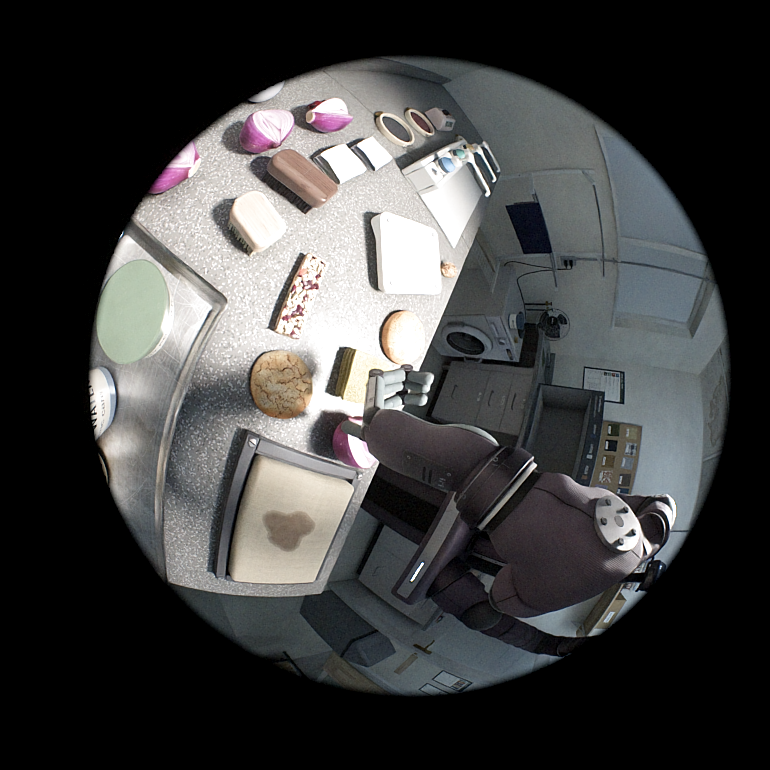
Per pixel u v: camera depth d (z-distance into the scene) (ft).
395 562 4.487
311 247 0.782
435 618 3.019
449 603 1.188
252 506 0.581
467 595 1.214
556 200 2.678
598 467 4.529
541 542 0.270
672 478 2.555
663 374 4.008
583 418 5.127
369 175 0.898
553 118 1.102
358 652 1.973
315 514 0.792
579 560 0.196
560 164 1.923
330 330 0.922
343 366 0.968
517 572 0.311
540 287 4.938
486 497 0.369
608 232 2.522
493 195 3.287
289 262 0.725
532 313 5.929
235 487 0.578
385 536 5.050
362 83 0.527
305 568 0.730
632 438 4.147
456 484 0.474
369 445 0.582
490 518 0.363
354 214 0.899
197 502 0.473
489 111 1.520
